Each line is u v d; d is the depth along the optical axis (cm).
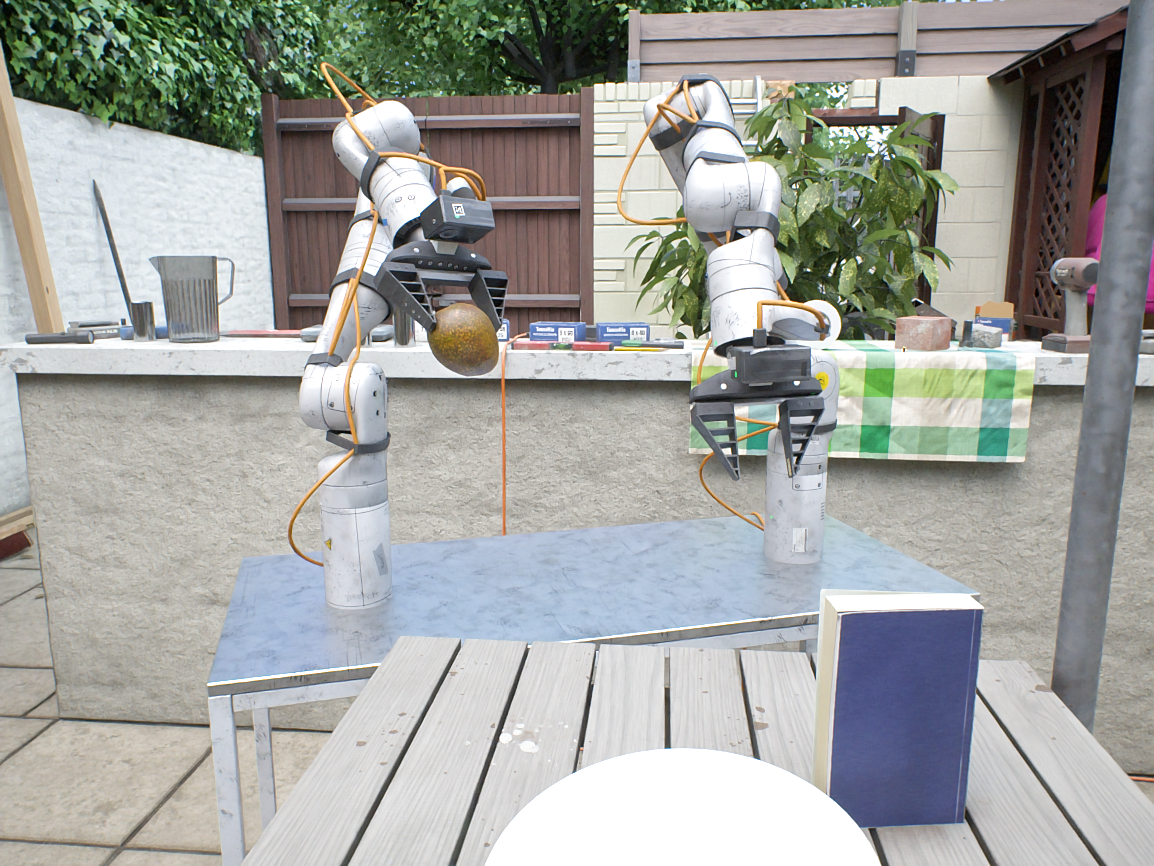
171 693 223.5
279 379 204.3
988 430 186.5
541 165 611.9
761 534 152.4
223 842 103.6
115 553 217.3
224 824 103.2
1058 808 72.6
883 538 197.6
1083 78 498.2
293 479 208.9
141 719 226.0
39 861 174.2
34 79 397.7
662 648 100.3
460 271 102.5
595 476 201.6
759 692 90.2
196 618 218.7
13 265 388.8
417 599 123.9
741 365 83.4
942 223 587.3
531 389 198.7
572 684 91.9
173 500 213.0
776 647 205.2
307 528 211.0
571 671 94.8
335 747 80.3
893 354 186.2
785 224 323.5
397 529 208.8
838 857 61.0
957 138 575.8
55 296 390.5
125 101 445.5
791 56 588.8
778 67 591.8
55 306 389.9
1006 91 567.5
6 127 371.3
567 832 64.1
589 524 203.7
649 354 191.4
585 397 198.1
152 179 492.8
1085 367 183.0
